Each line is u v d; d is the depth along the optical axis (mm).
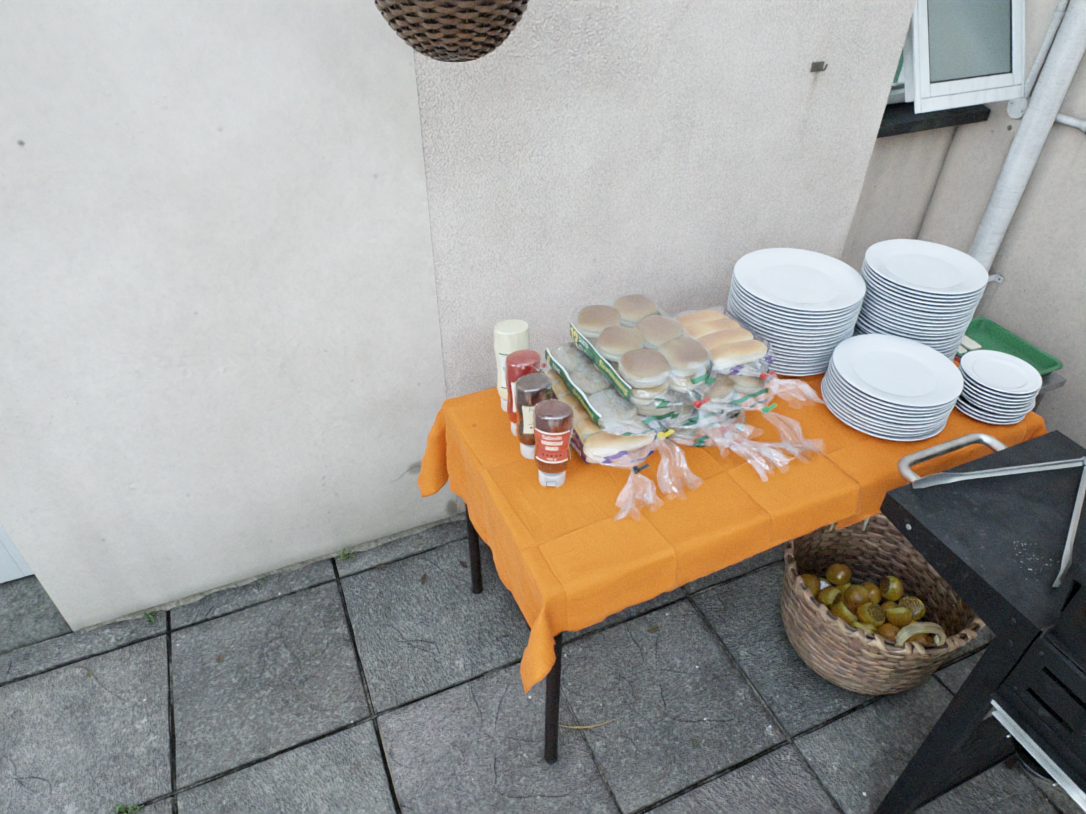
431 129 1617
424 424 2101
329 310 1770
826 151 2119
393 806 1675
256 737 1798
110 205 1444
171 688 1902
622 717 1848
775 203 2156
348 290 1759
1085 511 1319
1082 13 2019
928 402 1548
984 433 1650
